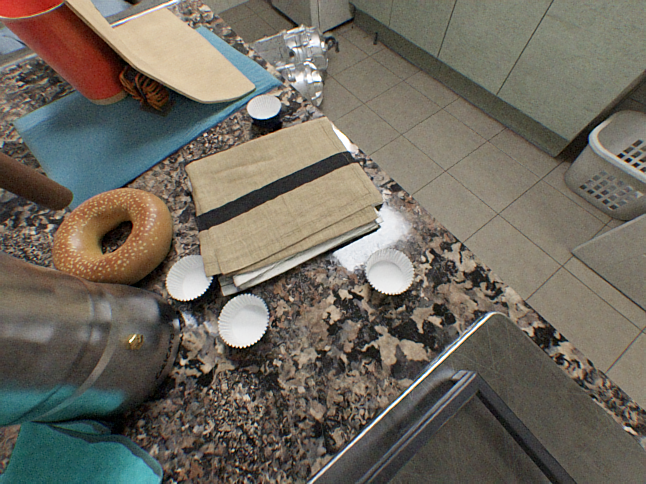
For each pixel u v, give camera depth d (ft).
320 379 0.705
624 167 3.448
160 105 1.090
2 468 0.656
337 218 0.847
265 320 0.774
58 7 0.889
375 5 5.500
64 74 1.045
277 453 0.643
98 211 0.840
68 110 1.182
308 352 0.734
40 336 0.422
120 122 1.139
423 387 0.670
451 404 0.570
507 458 0.606
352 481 0.600
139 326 0.623
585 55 3.420
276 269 0.808
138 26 1.434
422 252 0.842
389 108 5.250
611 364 3.250
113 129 1.123
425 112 5.161
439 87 5.439
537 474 0.592
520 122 4.695
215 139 1.086
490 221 4.121
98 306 0.538
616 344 3.338
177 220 0.931
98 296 0.555
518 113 4.640
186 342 0.759
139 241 0.773
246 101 1.157
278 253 0.809
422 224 0.883
